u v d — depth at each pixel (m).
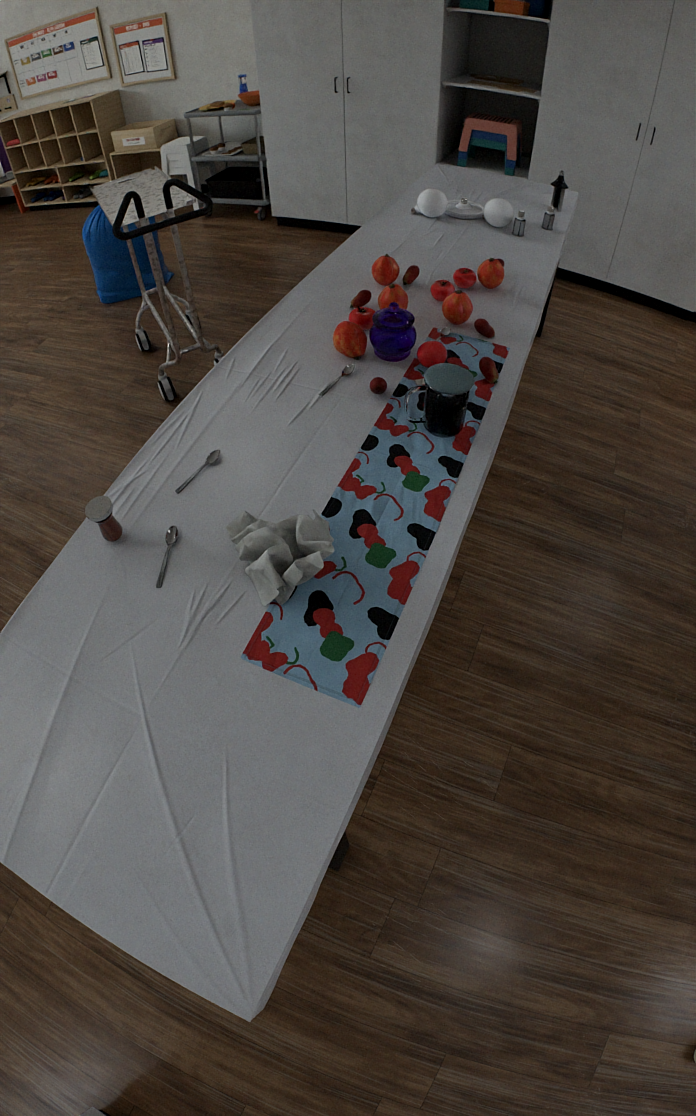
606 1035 1.101
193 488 1.149
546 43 2.259
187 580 1.024
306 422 1.250
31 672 0.922
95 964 1.235
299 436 1.225
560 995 1.182
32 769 0.822
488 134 2.528
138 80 3.251
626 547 1.968
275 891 0.732
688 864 1.346
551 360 2.599
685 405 2.439
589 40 1.793
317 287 1.601
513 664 1.730
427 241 1.796
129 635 0.963
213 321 2.839
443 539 1.064
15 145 3.725
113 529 1.040
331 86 2.514
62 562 1.054
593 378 2.527
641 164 2.238
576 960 1.232
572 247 2.849
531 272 1.674
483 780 1.534
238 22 2.690
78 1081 1.032
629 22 1.621
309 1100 1.048
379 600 0.993
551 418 2.354
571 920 1.296
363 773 0.828
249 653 0.942
